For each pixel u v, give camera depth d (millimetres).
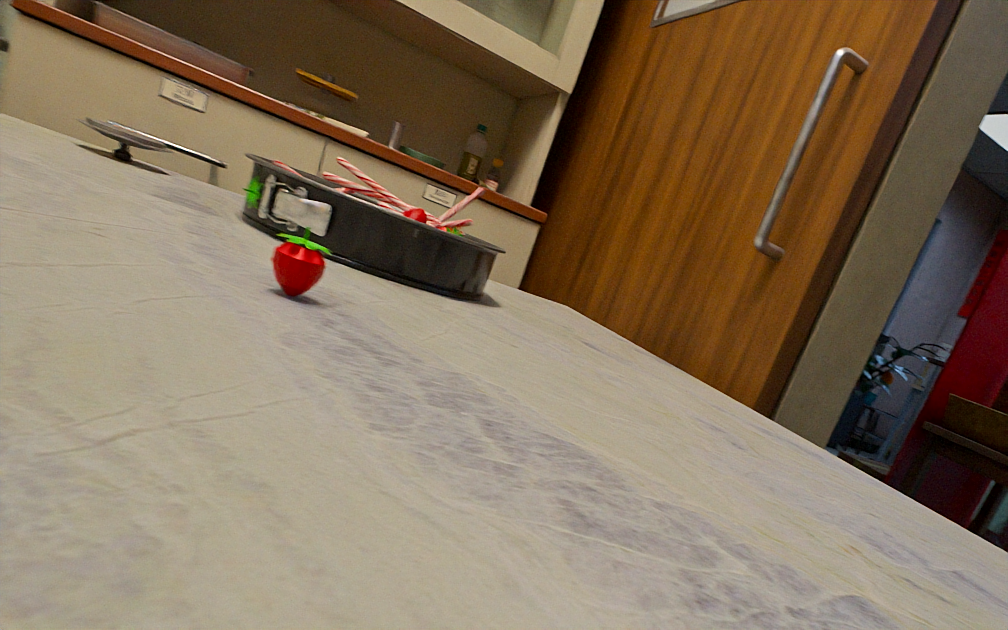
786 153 937
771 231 928
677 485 331
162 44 1134
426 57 1540
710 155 1096
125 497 150
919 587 318
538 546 205
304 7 1409
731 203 1020
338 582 149
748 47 1072
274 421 221
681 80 1231
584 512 247
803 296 852
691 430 489
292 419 228
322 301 438
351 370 311
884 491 552
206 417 205
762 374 882
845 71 873
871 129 813
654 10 1388
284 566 147
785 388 906
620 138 1394
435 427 277
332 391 272
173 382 221
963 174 6131
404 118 1568
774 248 887
